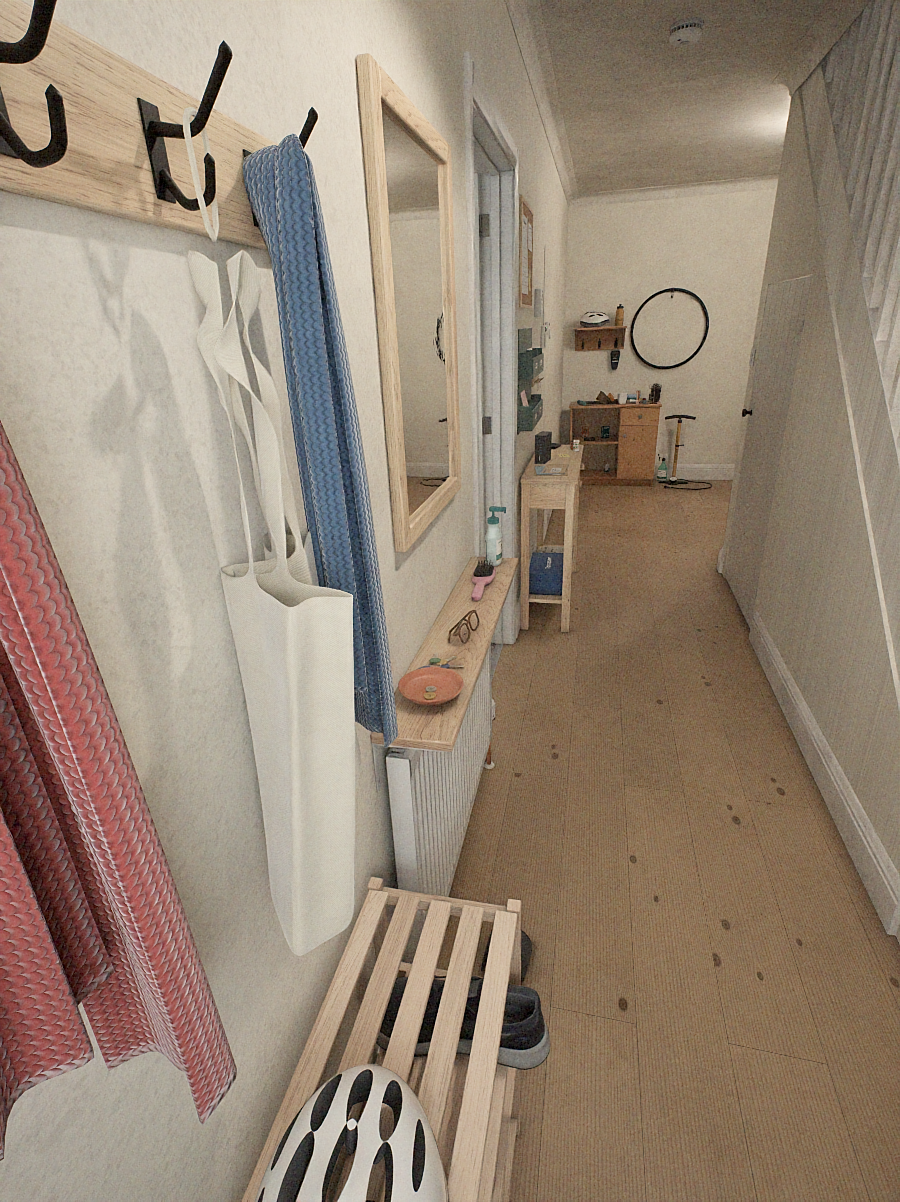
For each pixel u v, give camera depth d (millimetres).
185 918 431
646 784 2148
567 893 1751
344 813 603
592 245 5608
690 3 2259
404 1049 828
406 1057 819
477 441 1867
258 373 560
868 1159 1197
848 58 2380
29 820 376
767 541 2926
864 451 1961
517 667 2912
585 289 5754
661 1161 1200
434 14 1263
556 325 4915
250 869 723
